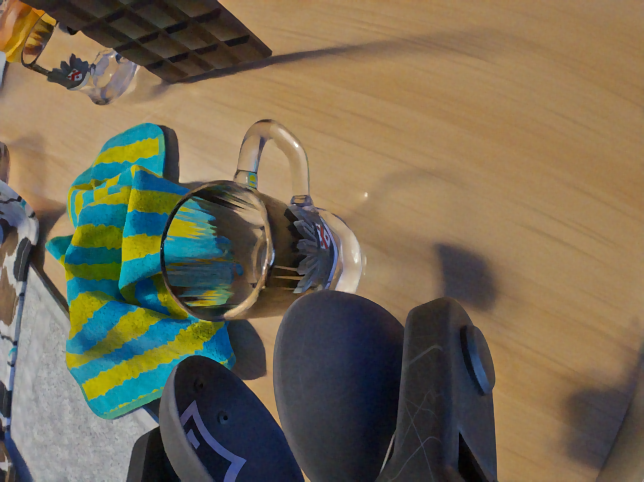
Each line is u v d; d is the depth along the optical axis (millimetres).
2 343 274
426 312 62
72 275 184
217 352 184
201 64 213
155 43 186
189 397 85
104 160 230
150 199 191
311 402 56
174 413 65
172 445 63
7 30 279
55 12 146
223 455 85
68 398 238
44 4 139
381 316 71
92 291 181
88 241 190
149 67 214
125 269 183
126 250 181
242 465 86
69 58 203
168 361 198
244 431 94
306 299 70
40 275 266
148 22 171
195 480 60
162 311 201
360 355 61
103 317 176
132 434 212
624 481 98
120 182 207
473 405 54
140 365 206
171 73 220
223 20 170
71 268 187
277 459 91
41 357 253
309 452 55
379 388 59
